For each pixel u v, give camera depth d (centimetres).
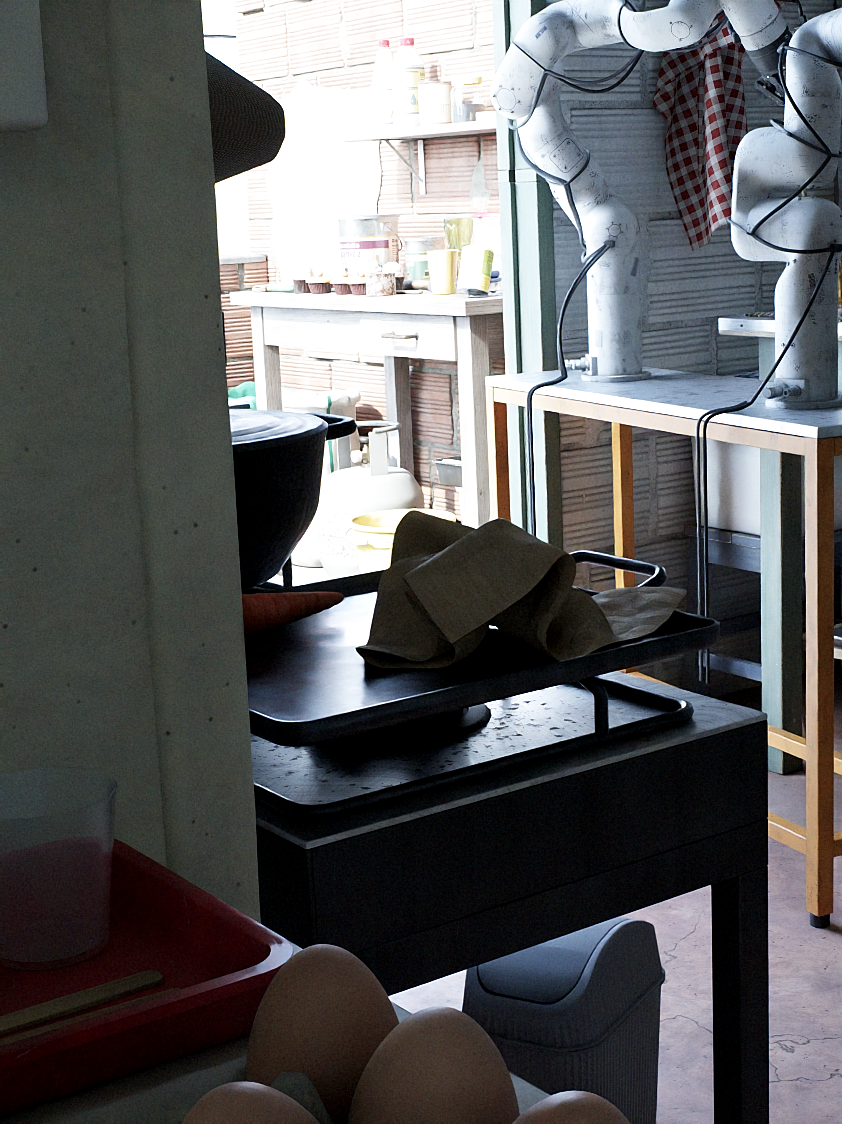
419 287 466.0
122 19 66.9
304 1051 46.1
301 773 99.3
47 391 67.7
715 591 385.9
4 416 66.8
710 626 104.3
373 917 91.6
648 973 195.1
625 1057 191.1
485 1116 42.5
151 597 71.3
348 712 90.3
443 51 497.7
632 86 353.9
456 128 466.1
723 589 387.2
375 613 108.5
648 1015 196.0
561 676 98.1
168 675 71.8
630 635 104.6
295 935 90.9
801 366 273.2
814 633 259.2
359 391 558.3
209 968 59.4
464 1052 43.0
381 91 502.3
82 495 69.1
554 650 103.4
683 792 103.3
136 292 68.8
